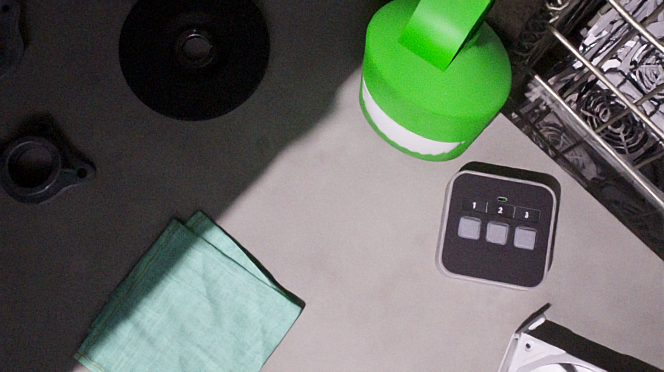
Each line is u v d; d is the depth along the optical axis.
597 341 0.555
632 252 0.568
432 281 0.564
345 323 0.558
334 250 0.568
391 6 0.445
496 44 0.432
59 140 0.578
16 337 0.556
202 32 0.595
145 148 0.583
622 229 0.571
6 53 0.581
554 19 0.597
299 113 0.589
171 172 0.580
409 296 0.562
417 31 0.341
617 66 0.931
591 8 1.090
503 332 0.556
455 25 0.333
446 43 0.338
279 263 0.566
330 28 0.602
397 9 0.438
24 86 0.593
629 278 0.564
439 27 0.336
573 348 0.554
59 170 0.564
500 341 0.555
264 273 0.565
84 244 0.569
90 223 0.572
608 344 0.555
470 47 0.401
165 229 0.569
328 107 0.590
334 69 0.595
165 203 0.575
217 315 0.555
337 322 0.558
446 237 0.548
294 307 0.551
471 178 0.556
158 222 0.572
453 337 0.556
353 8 0.605
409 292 0.562
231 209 0.574
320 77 0.594
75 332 0.557
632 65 0.947
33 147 0.582
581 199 0.575
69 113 0.589
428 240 0.570
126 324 0.553
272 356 0.553
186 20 0.596
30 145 0.575
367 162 0.581
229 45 0.589
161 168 0.580
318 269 0.565
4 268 0.566
